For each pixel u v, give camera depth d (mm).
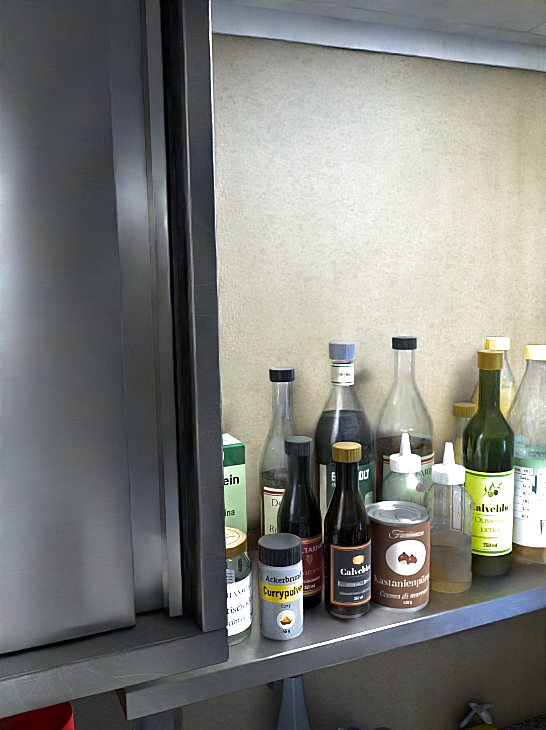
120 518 578
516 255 1175
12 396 533
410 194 1080
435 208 1101
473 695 1251
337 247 1041
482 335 1166
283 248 1006
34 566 554
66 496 558
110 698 981
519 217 1168
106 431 565
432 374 1135
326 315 1046
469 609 855
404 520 837
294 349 1032
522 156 1156
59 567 562
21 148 516
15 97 510
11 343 528
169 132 559
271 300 1008
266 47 962
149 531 609
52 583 562
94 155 536
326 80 1003
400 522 826
